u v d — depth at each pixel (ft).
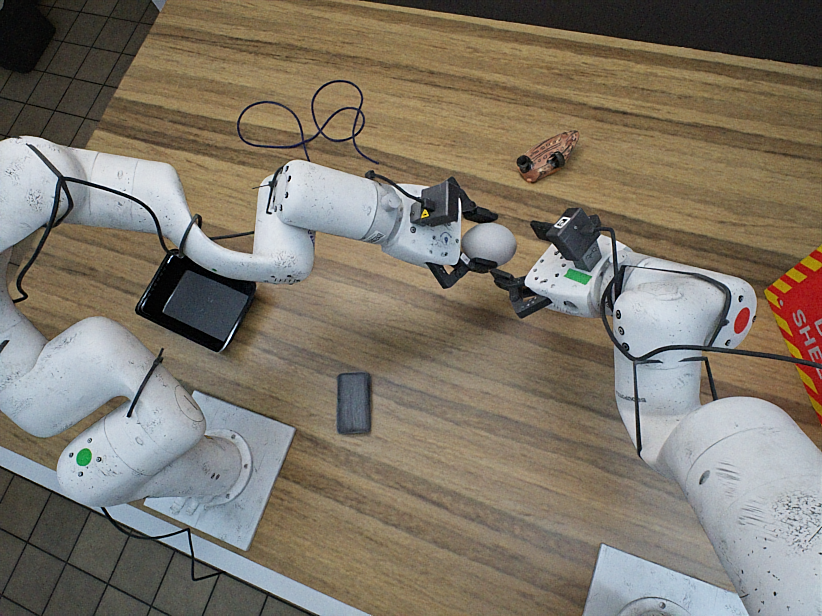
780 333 2.838
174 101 4.009
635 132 3.311
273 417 3.170
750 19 3.099
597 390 2.909
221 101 3.933
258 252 2.210
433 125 3.569
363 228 2.169
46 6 8.022
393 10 3.910
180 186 2.131
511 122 3.477
